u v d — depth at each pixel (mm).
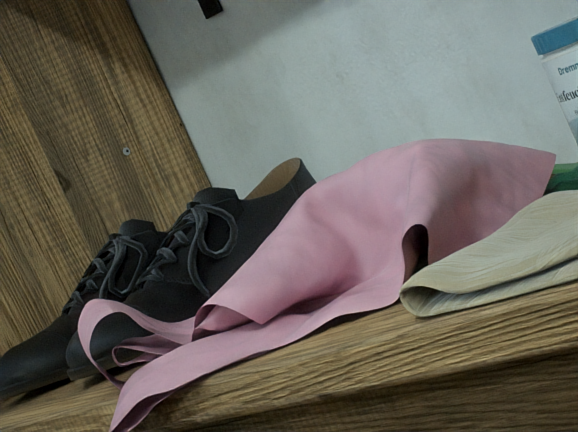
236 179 1474
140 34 1485
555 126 1187
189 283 1160
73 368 1124
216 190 1230
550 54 1032
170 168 1471
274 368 872
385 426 878
